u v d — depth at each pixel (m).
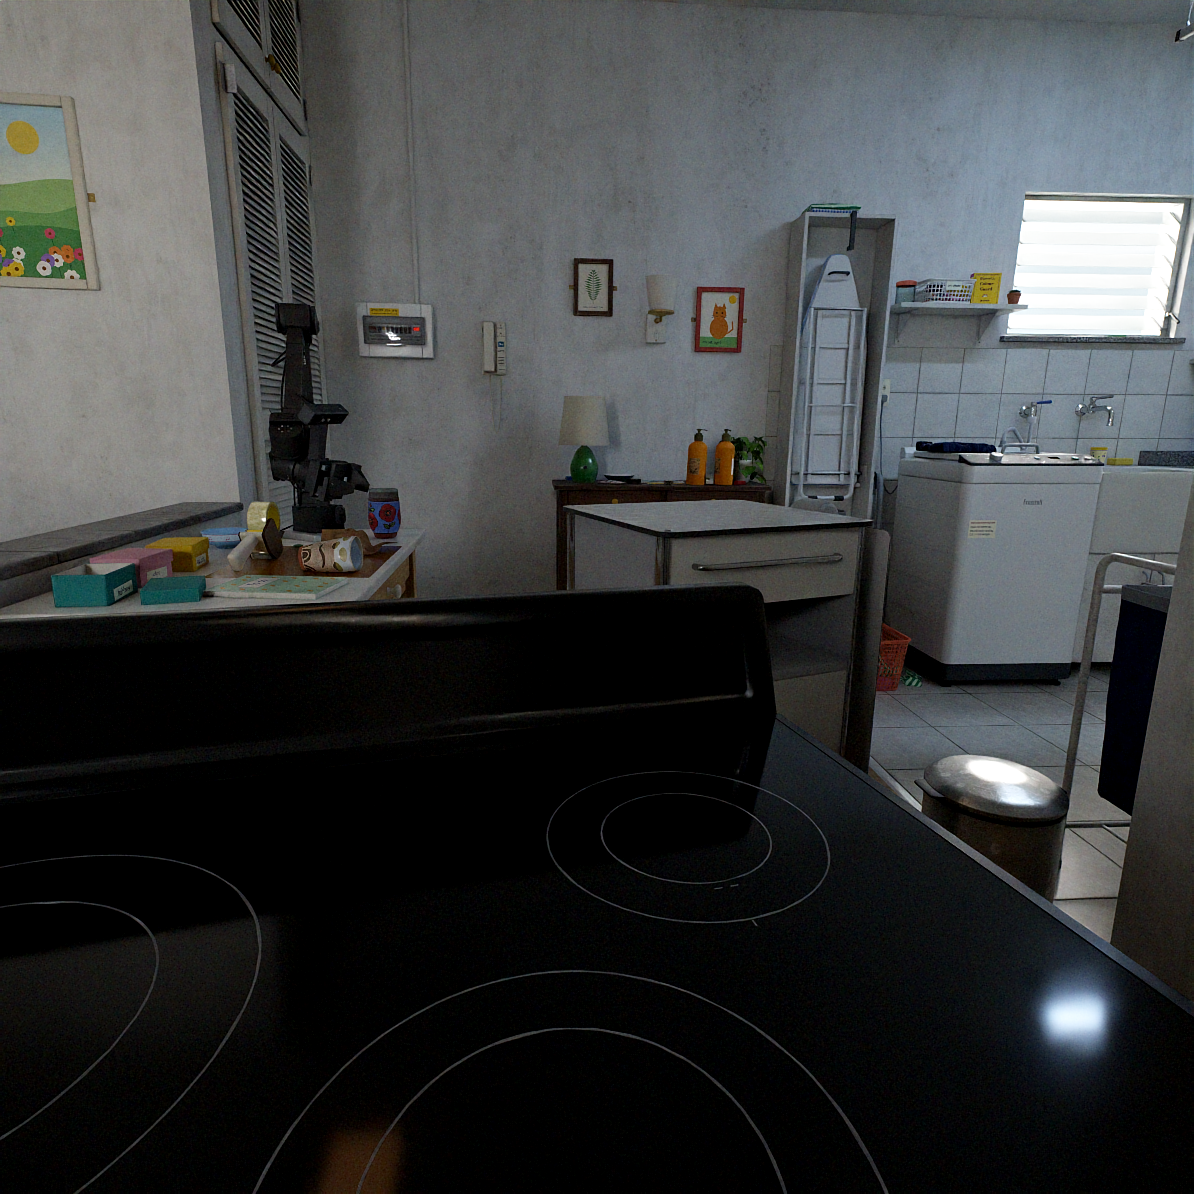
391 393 3.302
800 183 3.258
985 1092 0.274
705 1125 0.259
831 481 3.437
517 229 3.202
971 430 3.548
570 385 3.357
